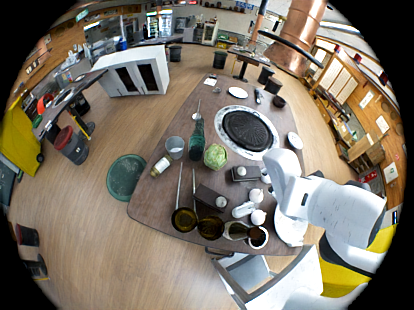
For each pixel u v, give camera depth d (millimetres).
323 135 2035
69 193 934
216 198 415
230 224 330
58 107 628
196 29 3486
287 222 420
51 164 1011
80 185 1014
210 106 687
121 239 877
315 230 1064
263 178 482
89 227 843
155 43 1587
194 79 2139
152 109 1626
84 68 1689
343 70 1481
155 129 1465
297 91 2935
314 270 280
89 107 1569
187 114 636
